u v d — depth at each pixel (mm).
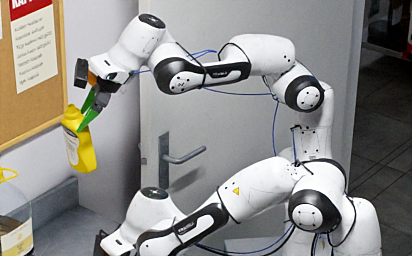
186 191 3476
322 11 3772
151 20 2719
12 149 3023
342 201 2499
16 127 2984
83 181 3315
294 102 2912
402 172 5249
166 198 2690
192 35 3236
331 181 2494
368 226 2489
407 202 5015
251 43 2858
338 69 3992
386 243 4723
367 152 5412
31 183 3130
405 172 5249
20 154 3055
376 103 5878
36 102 3016
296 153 3098
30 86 2974
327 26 3831
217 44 3350
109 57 2745
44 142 3119
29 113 3007
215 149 3528
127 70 2740
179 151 3375
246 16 3423
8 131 2964
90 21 3112
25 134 3015
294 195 2462
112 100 3303
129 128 3413
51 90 3049
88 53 3148
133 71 2750
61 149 3187
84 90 3186
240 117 3583
